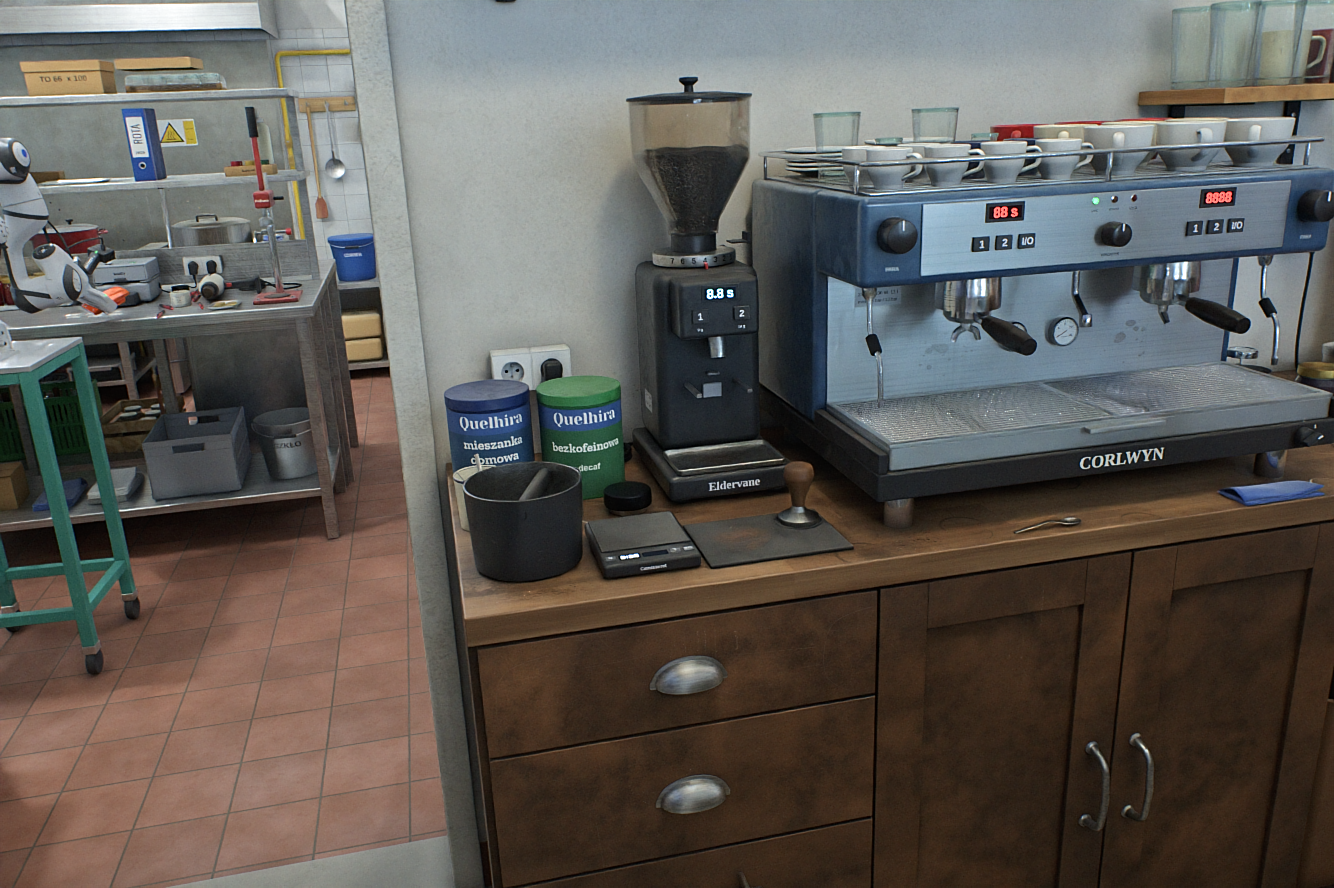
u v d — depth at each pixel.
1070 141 1.432
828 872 1.508
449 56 1.644
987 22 1.834
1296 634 1.600
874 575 1.377
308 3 6.065
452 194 1.706
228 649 3.101
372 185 1.661
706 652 1.353
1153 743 1.585
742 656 1.368
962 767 1.520
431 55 1.638
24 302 3.123
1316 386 1.793
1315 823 1.813
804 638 1.382
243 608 3.361
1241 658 1.587
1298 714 1.640
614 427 1.622
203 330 3.592
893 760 1.476
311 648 3.087
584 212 1.764
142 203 6.157
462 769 2.002
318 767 2.515
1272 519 1.510
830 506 1.559
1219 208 1.470
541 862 1.387
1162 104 1.877
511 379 1.782
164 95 3.684
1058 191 1.408
